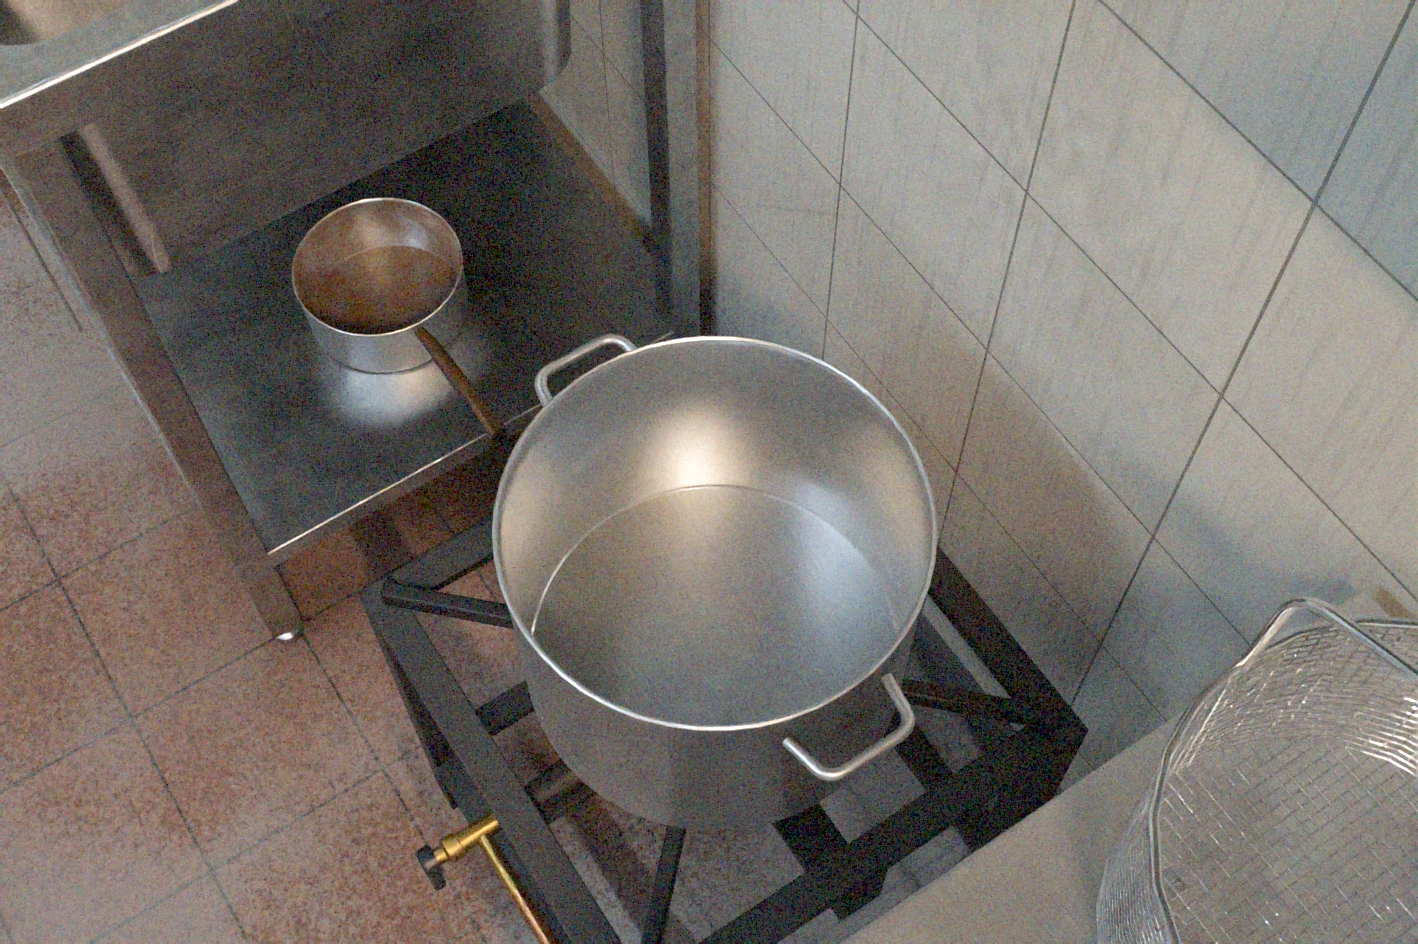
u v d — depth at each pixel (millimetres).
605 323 1873
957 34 1175
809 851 1377
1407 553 1028
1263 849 969
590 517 1390
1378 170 887
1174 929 776
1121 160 1082
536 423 1208
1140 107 1037
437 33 1360
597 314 1879
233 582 1946
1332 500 1068
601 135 1937
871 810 1807
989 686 1745
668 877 1269
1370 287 938
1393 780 988
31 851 1795
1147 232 1096
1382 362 960
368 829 1803
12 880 1781
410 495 1999
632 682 1340
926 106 1262
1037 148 1160
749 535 1403
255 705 1873
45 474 2018
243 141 1330
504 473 1185
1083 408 1285
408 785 1826
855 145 1395
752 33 1458
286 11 1197
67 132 1167
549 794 1368
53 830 1806
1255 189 981
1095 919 951
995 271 1297
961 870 965
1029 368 1327
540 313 1881
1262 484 1127
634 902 1762
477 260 1917
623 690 1337
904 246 1410
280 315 1883
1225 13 928
